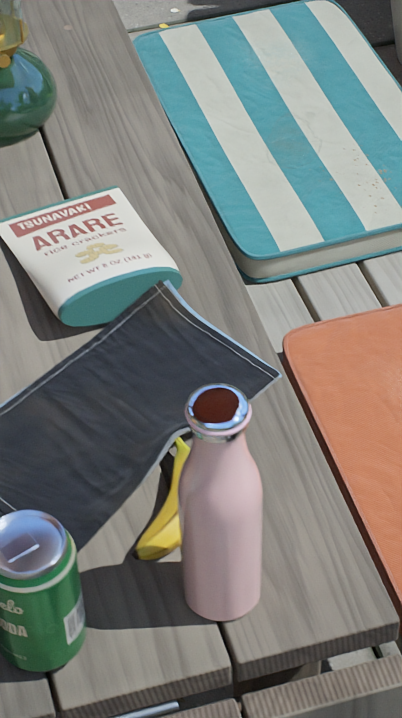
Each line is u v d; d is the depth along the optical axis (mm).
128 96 1598
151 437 1242
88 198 1474
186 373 1305
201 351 1323
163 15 3043
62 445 1250
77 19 1703
